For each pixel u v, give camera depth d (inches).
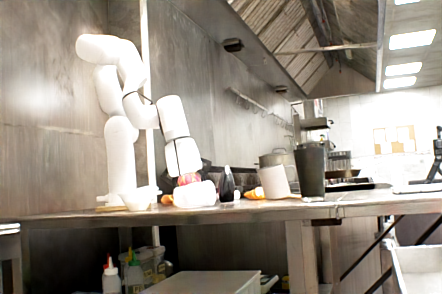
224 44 124.13
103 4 81.61
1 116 55.92
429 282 14.76
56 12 68.31
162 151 84.25
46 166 63.27
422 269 16.25
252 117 151.97
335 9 138.94
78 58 72.97
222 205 50.44
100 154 76.68
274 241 71.59
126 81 54.81
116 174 58.08
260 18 121.22
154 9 86.42
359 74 215.50
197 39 107.96
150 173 77.97
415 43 241.55
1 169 55.13
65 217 49.00
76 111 71.27
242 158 135.55
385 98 381.74
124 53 55.38
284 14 131.19
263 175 53.56
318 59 193.01
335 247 64.12
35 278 58.79
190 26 104.28
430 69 307.11
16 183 57.36
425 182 243.80
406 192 43.70
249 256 72.87
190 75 101.42
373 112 384.65
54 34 67.47
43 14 65.32
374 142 382.58
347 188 68.13
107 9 82.83
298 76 189.79
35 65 62.85
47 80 65.11
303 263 40.79
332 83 219.82
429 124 368.13
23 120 59.70
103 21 81.17
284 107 212.58
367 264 66.44
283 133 203.66
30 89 61.48
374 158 382.32
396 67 295.45
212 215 43.03
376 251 66.10
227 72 129.21
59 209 65.05
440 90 366.37
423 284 14.58
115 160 58.23
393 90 378.66
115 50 54.45
